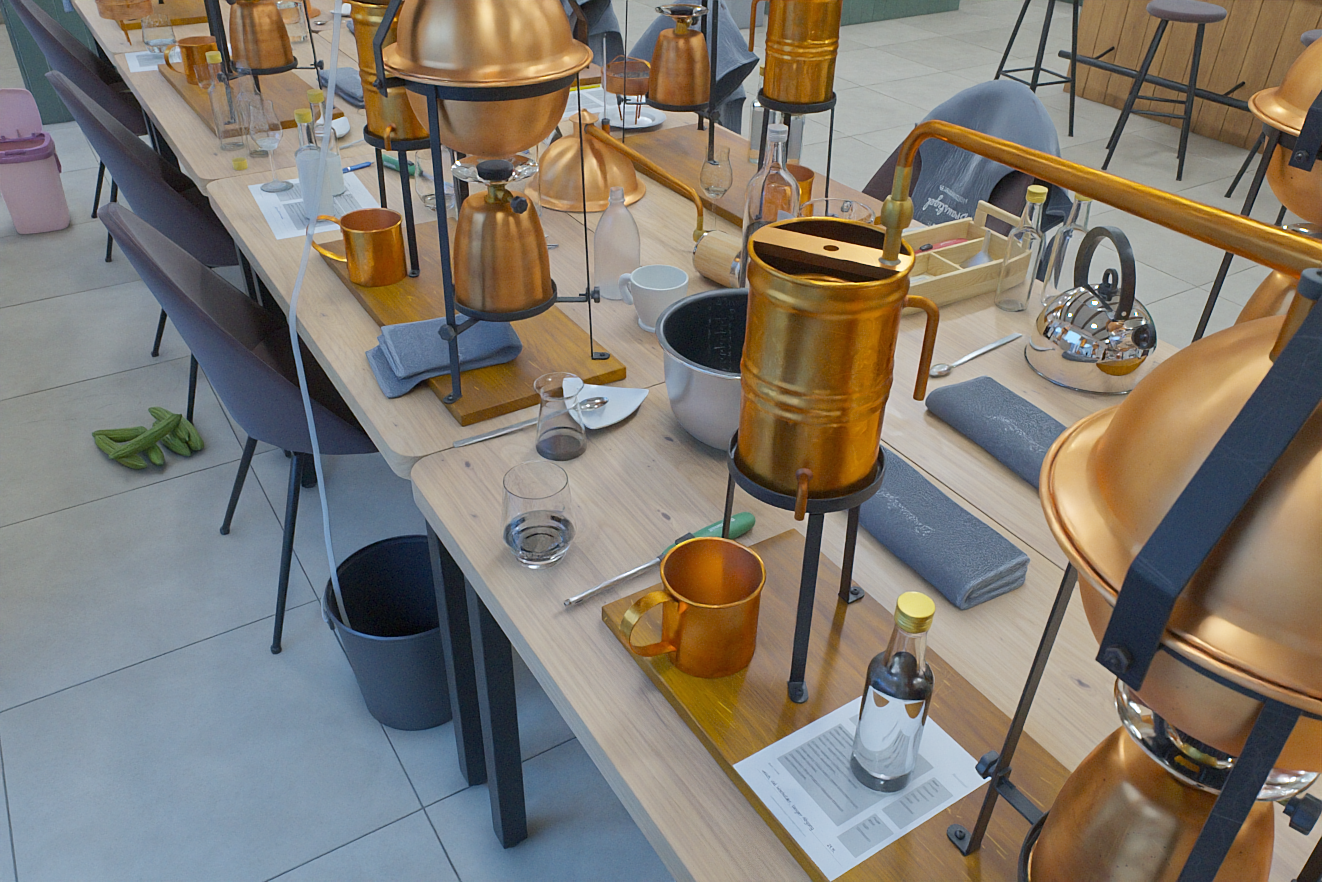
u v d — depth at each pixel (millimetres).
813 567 923
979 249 1845
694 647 983
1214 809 502
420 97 1226
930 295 1683
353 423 1903
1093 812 646
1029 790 903
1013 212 2343
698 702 978
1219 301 3434
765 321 826
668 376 1315
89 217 3840
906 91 5396
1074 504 535
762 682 1000
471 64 1174
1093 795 649
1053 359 1504
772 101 1837
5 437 2659
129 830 1726
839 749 935
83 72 3217
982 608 1120
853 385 831
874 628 1063
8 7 4418
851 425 855
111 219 1688
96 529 2364
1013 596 1136
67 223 3760
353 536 2360
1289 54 4449
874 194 2675
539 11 1190
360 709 1946
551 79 1192
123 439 2596
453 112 1213
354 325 1620
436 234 1867
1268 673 443
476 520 1228
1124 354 1460
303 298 1693
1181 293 3479
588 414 1414
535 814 1765
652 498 1269
